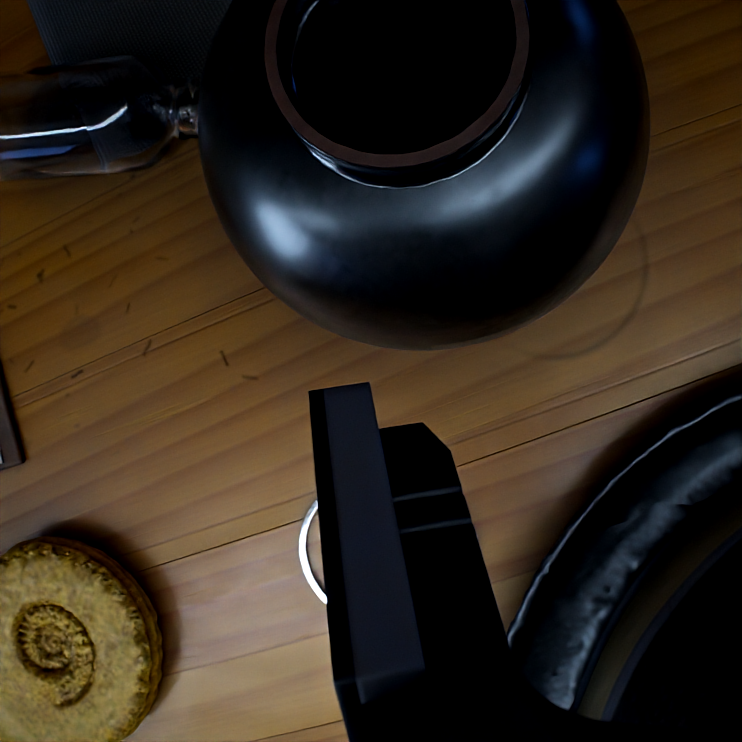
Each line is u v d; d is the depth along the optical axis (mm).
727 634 167
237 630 251
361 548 57
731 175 213
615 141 154
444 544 61
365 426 69
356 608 52
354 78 149
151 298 251
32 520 265
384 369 237
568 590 225
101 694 243
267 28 143
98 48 250
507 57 143
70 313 257
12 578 247
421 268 159
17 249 260
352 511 60
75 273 256
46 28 253
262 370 244
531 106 146
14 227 260
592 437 226
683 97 215
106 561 248
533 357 228
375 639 50
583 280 185
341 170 153
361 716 51
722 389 217
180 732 258
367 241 158
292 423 243
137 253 251
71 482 260
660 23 215
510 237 155
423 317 172
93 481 259
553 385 227
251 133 160
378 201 154
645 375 222
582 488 227
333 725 246
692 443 215
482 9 144
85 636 245
